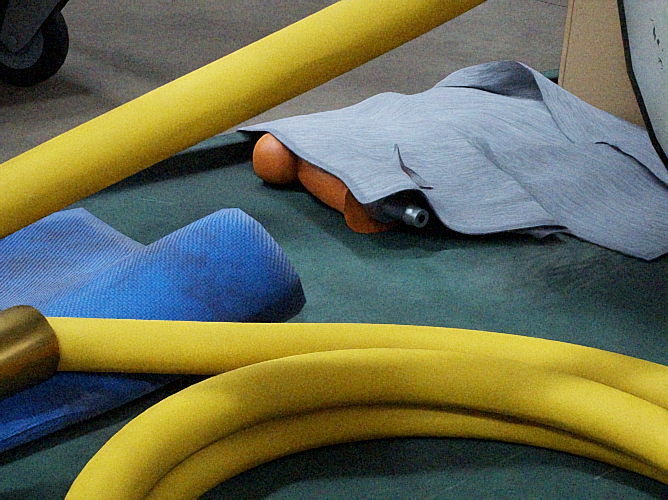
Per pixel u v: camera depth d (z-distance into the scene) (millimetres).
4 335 393
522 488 399
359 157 601
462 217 594
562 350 418
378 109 712
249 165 670
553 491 398
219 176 651
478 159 638
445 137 655
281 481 393
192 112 331
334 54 333
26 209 332
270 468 399
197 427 361
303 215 607
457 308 521
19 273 504
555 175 656
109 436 410
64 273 503
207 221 471
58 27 1678
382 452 413
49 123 1578
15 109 1622
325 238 582
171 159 640
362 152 628
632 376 408
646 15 441
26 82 1713
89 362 409
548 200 631
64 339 406
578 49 793
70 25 2071
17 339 395
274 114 1681
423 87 1861
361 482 396
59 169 331
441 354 406
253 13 2252
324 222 601
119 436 345
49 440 406
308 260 557
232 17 2210
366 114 715
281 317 464
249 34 2099
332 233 588
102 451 338
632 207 644
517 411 402
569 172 661
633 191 661
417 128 666
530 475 406
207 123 333
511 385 400
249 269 459
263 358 415
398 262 562
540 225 591
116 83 1768
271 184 645
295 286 468
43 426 400
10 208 330
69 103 1663
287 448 398
